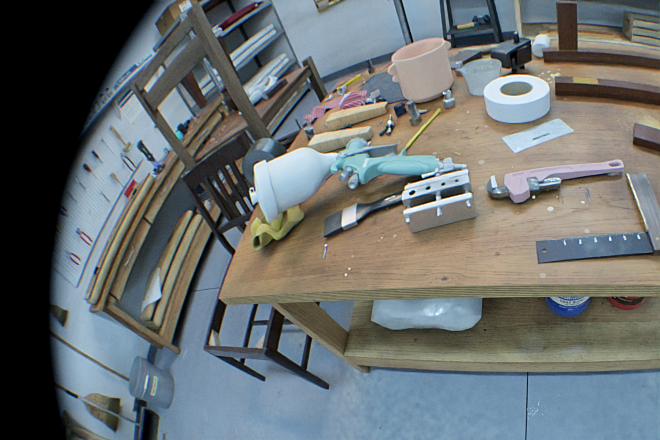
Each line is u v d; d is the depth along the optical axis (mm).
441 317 993
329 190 675
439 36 2549
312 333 930
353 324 1151
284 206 548
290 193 536
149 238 1428
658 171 585
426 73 690
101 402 804
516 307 1107
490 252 539
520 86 700
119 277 894
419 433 1173
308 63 901
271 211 518
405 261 552
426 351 1077
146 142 1146
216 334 1005
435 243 560
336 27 2230
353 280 551
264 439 1198
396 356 1081
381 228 593
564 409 1158
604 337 1030
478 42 2634
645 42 2004
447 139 687
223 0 1284
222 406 1289
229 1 1370
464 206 545
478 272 526
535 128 670
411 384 1257
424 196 539
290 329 1433
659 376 1159
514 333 1070
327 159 592
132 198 951
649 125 654
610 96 705
